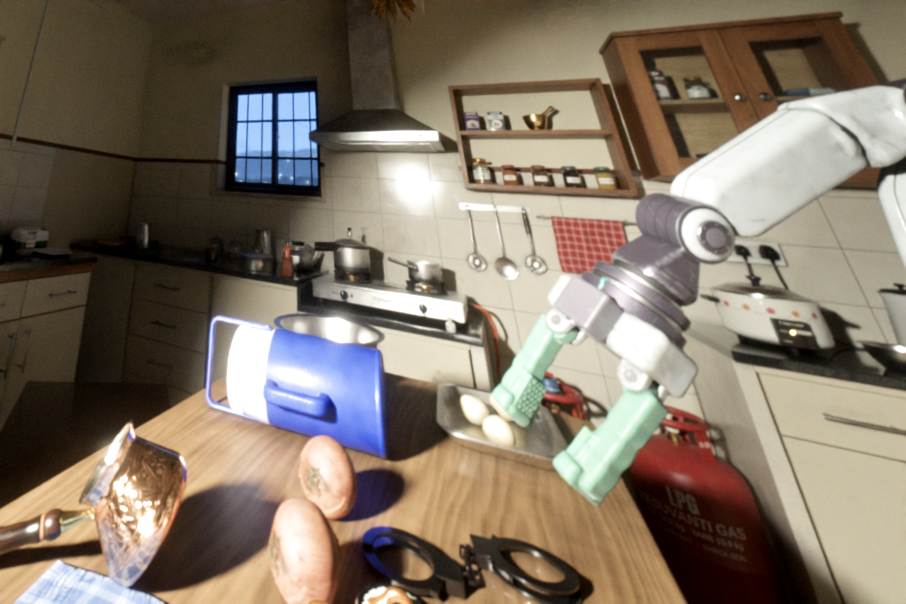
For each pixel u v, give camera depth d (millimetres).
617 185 2167
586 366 1981
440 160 2587
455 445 756
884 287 1684
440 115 2689
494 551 501
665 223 382
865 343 1433
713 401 1662
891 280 1682
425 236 2476
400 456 708
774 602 1291
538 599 454
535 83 2350
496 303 2216
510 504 609
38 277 2168
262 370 766
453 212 2455
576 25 2524
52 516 455
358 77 2797
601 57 2408
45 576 439
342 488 545
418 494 615
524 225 2251
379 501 594
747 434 1452
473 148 2535
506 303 2197
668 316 352
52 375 2150
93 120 3350
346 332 1107
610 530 572
